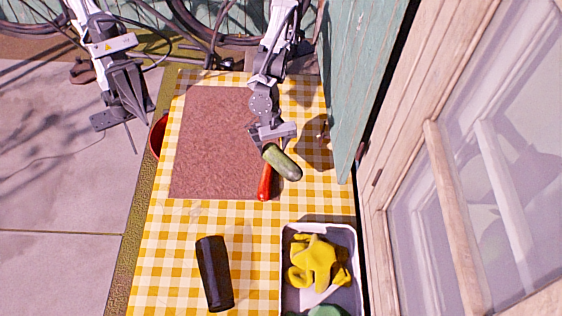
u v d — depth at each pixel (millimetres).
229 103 1414
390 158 883
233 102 1417
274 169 1274
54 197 2010
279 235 1156
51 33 2257
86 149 2178
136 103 878
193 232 1146
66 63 2522
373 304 953
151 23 2666
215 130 1345
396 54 956
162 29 2701
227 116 1381
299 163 1297
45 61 2521
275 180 1252
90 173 2098
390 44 760
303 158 1309
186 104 1400
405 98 804
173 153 1290
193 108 1392
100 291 1772
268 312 1037
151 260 1094
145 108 920
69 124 2263
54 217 1951
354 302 1061
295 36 1249
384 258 905
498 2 519
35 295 1746
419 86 733
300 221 1184
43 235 1897
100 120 1331
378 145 961
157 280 1065
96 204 2003
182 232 1144
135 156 2172
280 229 1167
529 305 409
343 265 1090
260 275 1089
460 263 564
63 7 1092
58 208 1978
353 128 976
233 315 1028
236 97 1431
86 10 913
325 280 1024
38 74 2457
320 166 1295
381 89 1071
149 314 1017
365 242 1043
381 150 953
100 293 1768
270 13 1181
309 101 1447
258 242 1141
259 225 1170
